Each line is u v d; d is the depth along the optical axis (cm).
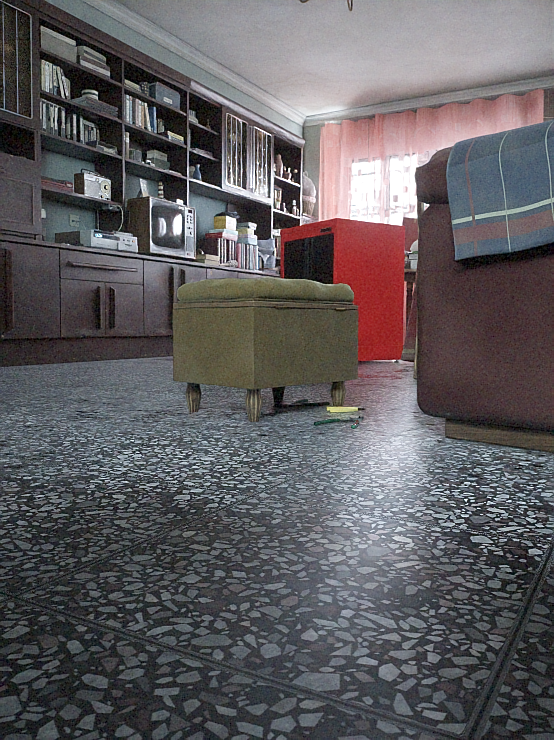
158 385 256.3
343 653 47.8
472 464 113.4
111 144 458.1
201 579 61.7
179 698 41.9
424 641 49.7
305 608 55.5
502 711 40.5
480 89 635.8
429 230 135.1
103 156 446.3
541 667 45.8
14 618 53.1
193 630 51.4
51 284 382.5
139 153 472.1
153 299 462.2
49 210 434.8
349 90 648.3
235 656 47.3
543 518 81.6
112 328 426.6
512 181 117.9
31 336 371.5
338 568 64.7
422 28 509.6
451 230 131.2
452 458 118.5
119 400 205.6
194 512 83.8
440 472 107.2
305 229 408.2
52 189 402.0
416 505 87.5
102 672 45.0
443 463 114.2
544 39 526.0
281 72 602.6
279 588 59.7
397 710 40.7
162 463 113.1
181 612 54.6
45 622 52.5
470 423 135.4
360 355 398.3
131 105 461.2
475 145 124.7
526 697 42.1
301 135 739.7
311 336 171.4
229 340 162.2
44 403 196.8
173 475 104.2
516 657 47.2
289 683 43.8
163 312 472.3
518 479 102.4
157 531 76.0
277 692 42.7
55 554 68.1
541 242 114.2
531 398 120.7
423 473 106.4
